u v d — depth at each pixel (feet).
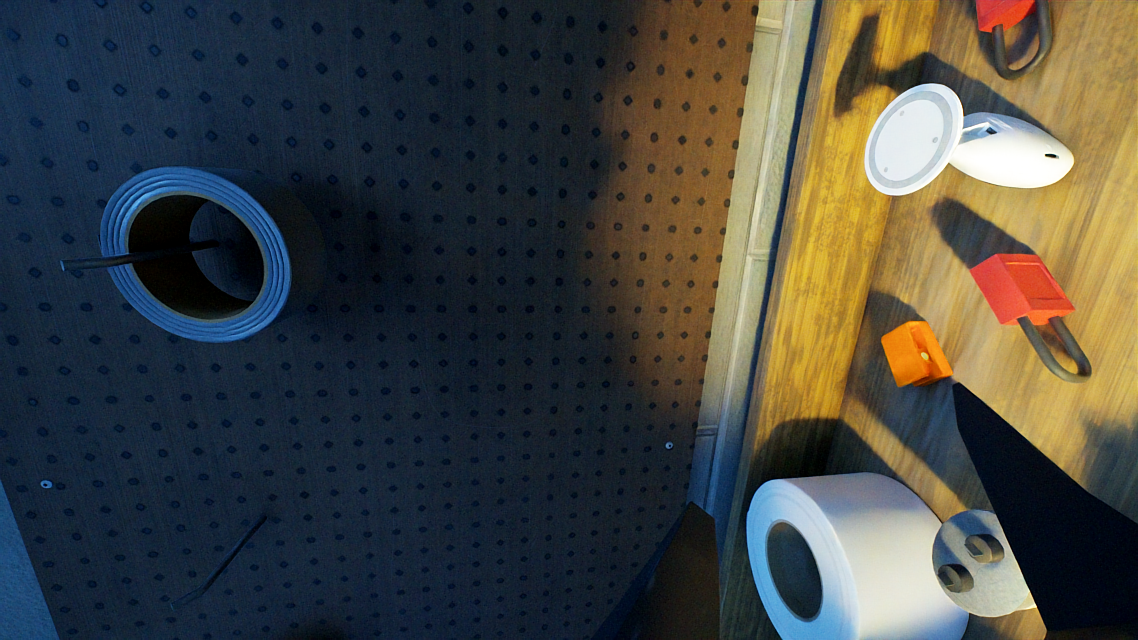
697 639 0.419
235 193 0.887
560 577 1.655
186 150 1.054
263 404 1.260
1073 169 0.973
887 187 0.987
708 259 1.400
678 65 1.216
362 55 1.068
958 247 1.213
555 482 1.529
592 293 1.357
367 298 1.232
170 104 1.023
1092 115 0.942
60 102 0.984
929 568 1.176
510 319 1.330
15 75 0.956
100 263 0.831
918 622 1.147
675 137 1.270
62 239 1.056
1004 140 0.921
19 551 1.324
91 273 1.088
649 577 0.428
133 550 1.307
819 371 1.553
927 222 1.299
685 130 1.270
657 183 1.298
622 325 1.408
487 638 1.671
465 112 1.147
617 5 1.144
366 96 1.094
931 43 1.287
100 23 0.959
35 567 1.266
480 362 1.350
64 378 1.142
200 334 0.963
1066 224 0.985
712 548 0.473
